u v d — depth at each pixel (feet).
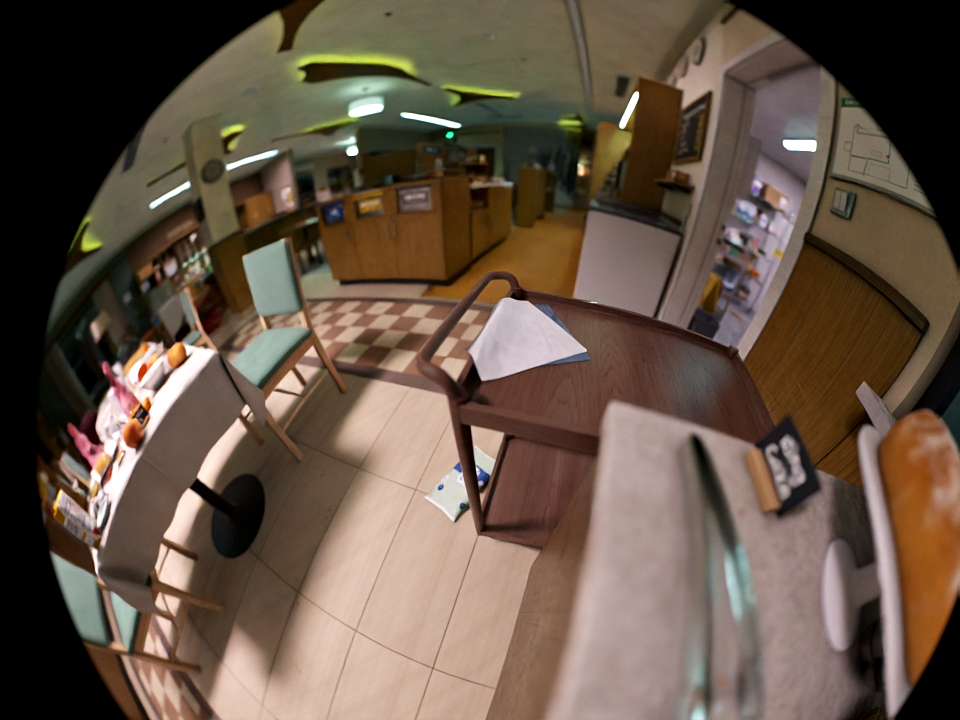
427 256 6.496
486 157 19.809
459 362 5.127
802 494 0.414
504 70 4.887
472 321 6.097
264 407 2.236
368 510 3.263
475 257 8.220
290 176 10.442
